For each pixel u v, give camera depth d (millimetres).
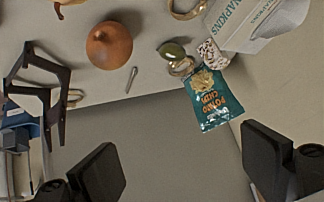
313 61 243
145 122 496
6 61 204
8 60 204
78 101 385
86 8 194
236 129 518
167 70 406
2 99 1194
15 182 1397
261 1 176
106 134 455
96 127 458
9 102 1143
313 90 254
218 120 395
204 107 407
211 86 396
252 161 70
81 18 205
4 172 1183
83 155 412
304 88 273
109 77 356
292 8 182
